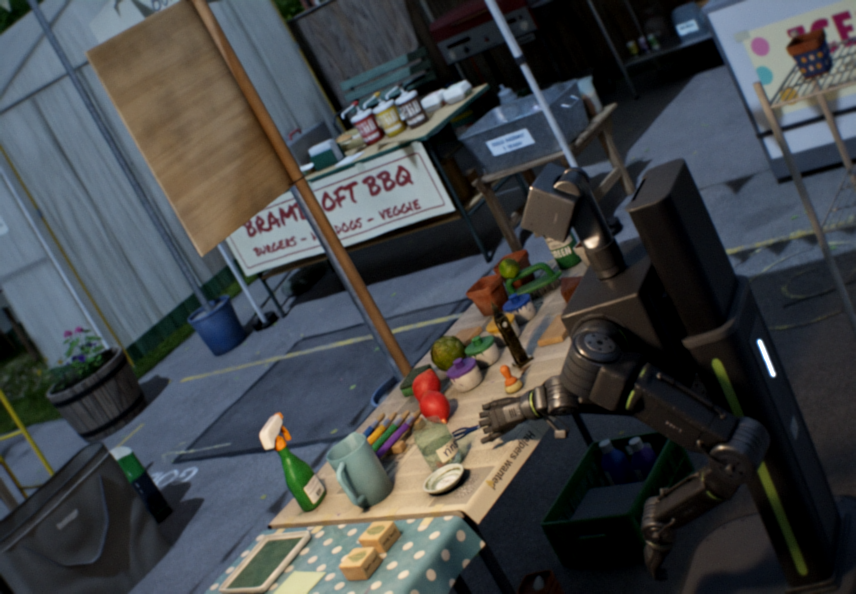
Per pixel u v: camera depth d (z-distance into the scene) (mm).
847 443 3092
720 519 3110
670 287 2074
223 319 7257
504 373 2729
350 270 3841
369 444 2572
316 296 7457
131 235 8386
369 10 9665
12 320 10270
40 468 7129
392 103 6358
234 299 8551
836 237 4314
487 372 2933
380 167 6235
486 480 2421
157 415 6855
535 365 2820
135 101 3362
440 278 6459
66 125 8122
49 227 7840
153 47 3444
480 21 8222
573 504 3380
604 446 3375
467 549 2317
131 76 3365
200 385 6966
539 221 2160
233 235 7138
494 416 2468
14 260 8167
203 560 4621
